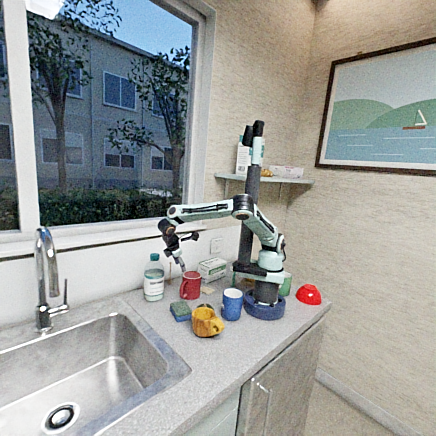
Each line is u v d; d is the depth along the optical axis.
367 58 1.410
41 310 0.752
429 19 1.220
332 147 1.586
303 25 1.546
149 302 0.984
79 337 0.818
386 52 1.335
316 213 1.710
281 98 1.542
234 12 1.153
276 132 1.579
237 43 1.204
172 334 0.812
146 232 1.044
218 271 1.231
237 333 0.847
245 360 0.730
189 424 0.557
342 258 1.610
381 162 1.402
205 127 1.194
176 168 7.656
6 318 0.776
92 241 0.891
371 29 1.395
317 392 1.694
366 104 1.431
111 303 0.950
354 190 1.526
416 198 1.312
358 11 1.433
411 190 1.325
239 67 1.245
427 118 1.245
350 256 1.574
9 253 0.730
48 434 0.641
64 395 0.749
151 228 1.114
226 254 1.474
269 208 1.704
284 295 1.127
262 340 0.823
